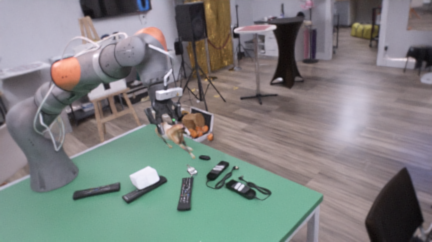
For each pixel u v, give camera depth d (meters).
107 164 1.674
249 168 1.490
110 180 1.525
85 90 1.264
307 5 5.634
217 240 1.093
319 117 3.865
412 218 1.408
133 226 1.205
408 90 4.357
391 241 1.246
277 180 1.378
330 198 2.467
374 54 6.330
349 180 2.649
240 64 6.727
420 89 4.342
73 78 1.135
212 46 6.106
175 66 6.045
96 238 1.165
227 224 1.161
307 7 5.641
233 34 6.523
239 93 5.010
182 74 6.196
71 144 3.931
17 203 1.428
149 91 1.036
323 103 4.260
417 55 4.803
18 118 1.351
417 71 5.067
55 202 1.404
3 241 1.204
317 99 4.417
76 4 4.509
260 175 1.427
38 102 1.300
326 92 4.632
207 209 1.251
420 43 5.007
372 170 2.741
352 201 2.405
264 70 6.091
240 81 5.597
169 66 5.944
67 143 3.972
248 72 6.081
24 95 4.300
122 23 5.078
